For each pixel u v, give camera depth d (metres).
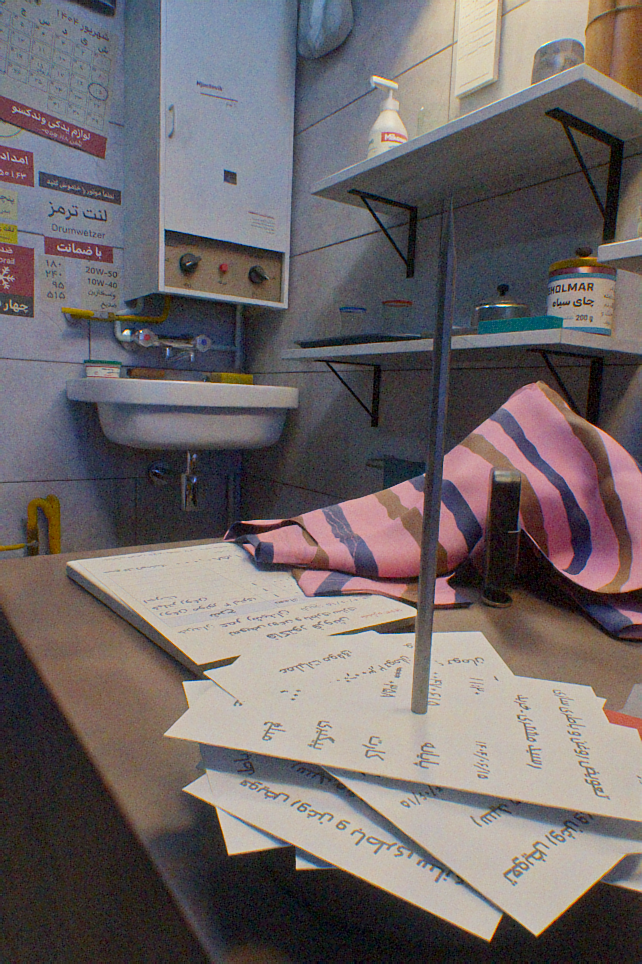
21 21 1.386
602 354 0.885
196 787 0.115
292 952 0.106
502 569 0.287
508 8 1.039
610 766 0.120
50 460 1.542
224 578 0.296
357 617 0.250
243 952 0.105
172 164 1.383
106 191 1.537
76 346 1.543
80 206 1.508
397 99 1.260
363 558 0.309
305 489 1.586
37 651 0.223
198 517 1.791
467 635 0.185
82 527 1.607
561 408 0.357
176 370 1.699
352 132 1.378
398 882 0.093
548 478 0.335
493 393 1.096
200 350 1.616
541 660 0.233
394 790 0.112
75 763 0.171
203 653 0.209
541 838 0.103
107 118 1.514
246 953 0.105
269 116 1.502
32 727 0.240
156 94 1.368
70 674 0.206
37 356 1.495
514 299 0.966
